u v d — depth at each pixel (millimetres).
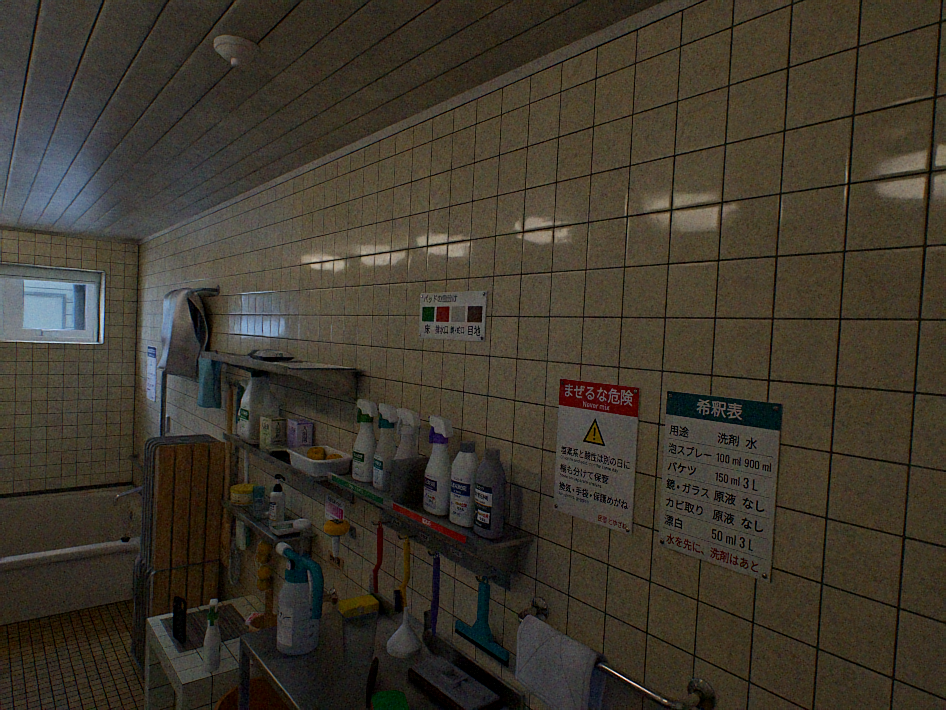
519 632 1294
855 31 903
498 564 1409
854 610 893
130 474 5095
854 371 898
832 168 925
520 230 1462
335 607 2184
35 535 4608
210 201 3233
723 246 1060
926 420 828
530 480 1422
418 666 1553
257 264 2857
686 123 1120
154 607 2941
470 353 1604
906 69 852
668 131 1149
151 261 4665
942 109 819
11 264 4632
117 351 4986
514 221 1479
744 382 1027
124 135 2142
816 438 937
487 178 1561
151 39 1400
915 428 838
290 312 2542
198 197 3144
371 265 2019
